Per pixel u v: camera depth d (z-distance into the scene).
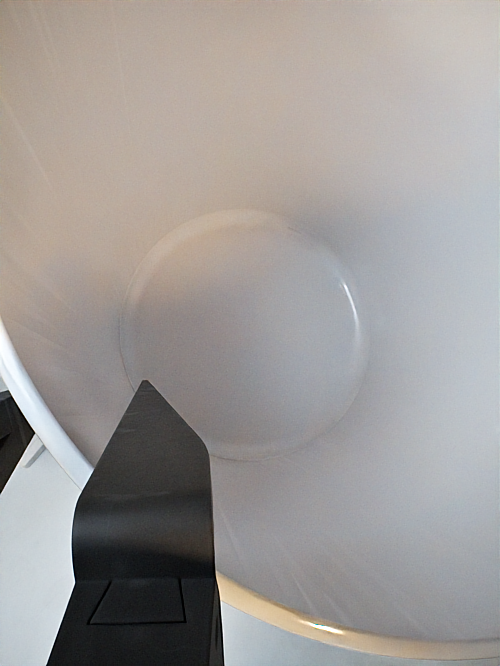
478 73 0.279
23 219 0.175
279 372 0.502
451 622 0.142
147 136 0.307
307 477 0.367
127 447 0.090
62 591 0.472
